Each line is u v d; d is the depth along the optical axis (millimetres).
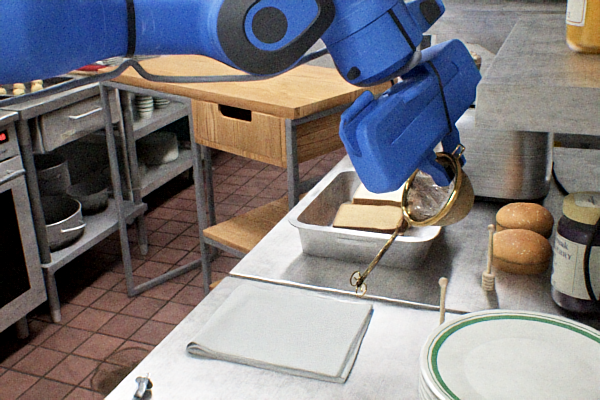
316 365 892
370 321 1001
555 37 701
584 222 948
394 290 1084
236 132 2094
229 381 880
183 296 2909
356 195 1319
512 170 1361
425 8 686
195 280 3040
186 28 719
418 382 862
